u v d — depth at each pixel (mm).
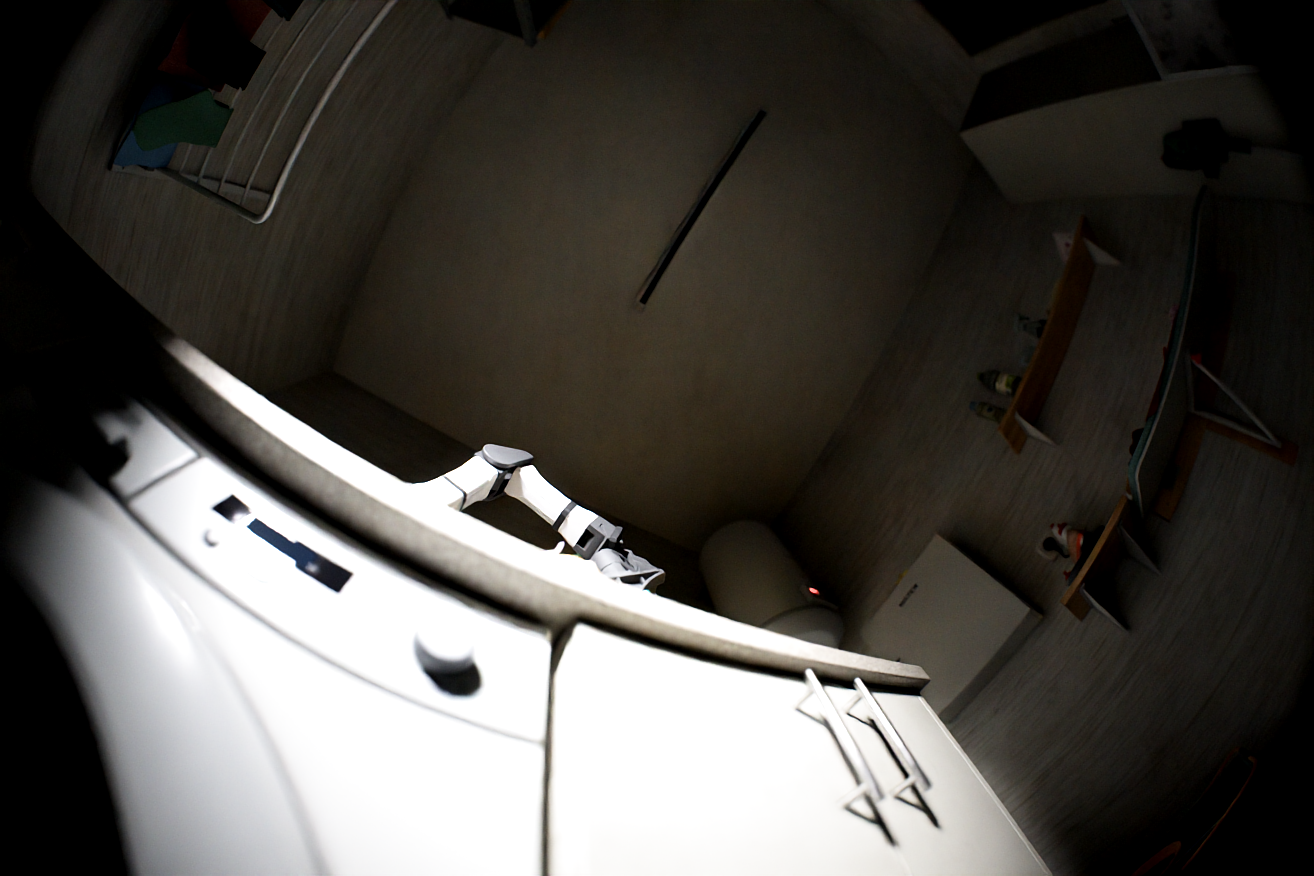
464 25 1002
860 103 1638
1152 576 523
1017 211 1401
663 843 172
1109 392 827
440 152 1466
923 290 1944
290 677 153
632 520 2183
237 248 718
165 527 145
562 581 343
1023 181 1240
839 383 2122
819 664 434
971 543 1167
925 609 1078
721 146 1656
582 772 202
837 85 1594
